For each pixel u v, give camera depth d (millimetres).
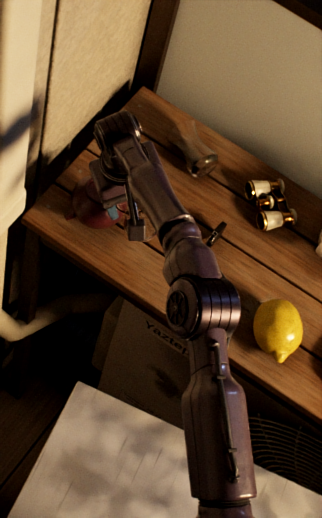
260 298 1634
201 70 1756
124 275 1612
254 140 1808
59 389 2290
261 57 1652
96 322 2389
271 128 1760
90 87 1666
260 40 1626
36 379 2292
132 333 1834
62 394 2286
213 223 1690
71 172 1691
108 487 1447
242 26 1626
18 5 1095
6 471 2177
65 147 1736
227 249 1669
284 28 1579
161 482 1464
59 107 1589
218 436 1081
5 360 2251
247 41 1644
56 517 1413
